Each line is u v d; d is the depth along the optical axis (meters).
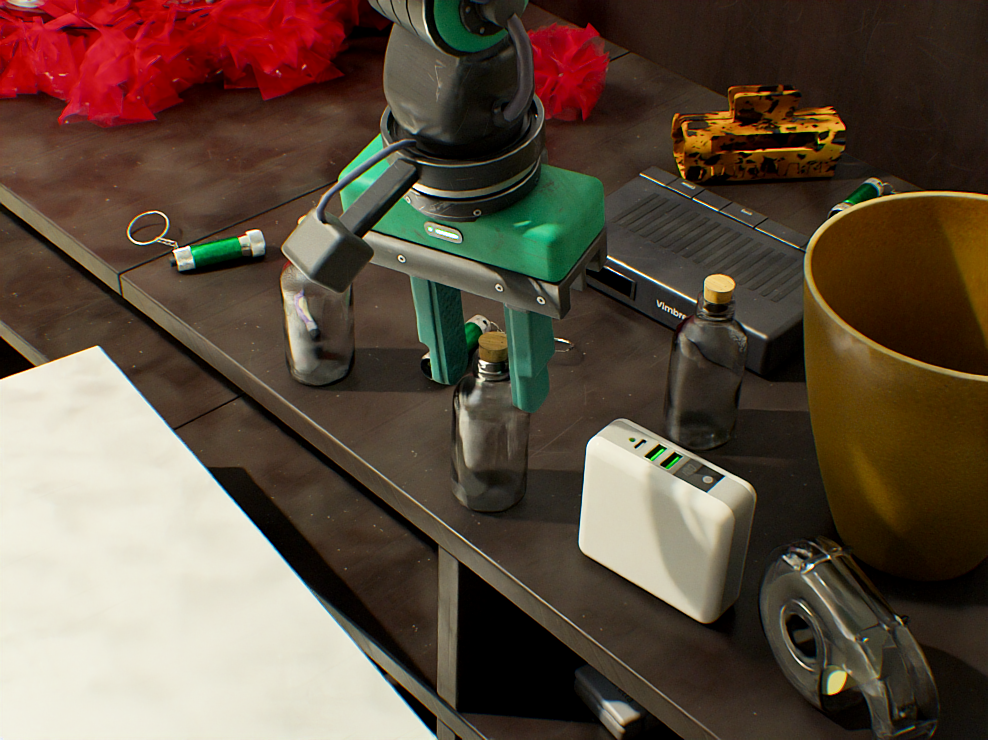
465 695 0.879
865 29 1.113
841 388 0.700
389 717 0.749
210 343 0.914
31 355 1.139
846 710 0.714
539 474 0.832
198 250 0.964
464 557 0.799
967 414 0.666
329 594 0.950
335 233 0.621
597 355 0.914
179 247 0.991
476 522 0.802
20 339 1.141
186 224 1.011
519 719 0.880
